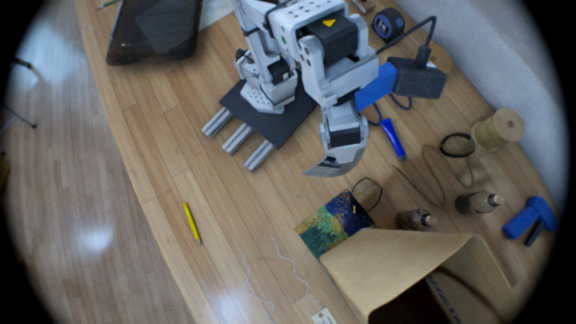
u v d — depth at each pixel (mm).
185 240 454
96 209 1396
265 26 220
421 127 498
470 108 506
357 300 180
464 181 465
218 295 427
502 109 423
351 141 235
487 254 161
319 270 433
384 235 313
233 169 488
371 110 511
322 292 423
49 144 1526
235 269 438
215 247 449
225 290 429
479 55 470
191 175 487
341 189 470
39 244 1343
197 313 419
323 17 185
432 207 454
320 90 196
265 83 371
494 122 420
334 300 418
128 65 566
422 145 487
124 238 1346
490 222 441
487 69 470
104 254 1324
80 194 1424
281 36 202
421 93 205
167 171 491
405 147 488
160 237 457
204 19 593
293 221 457
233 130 510
